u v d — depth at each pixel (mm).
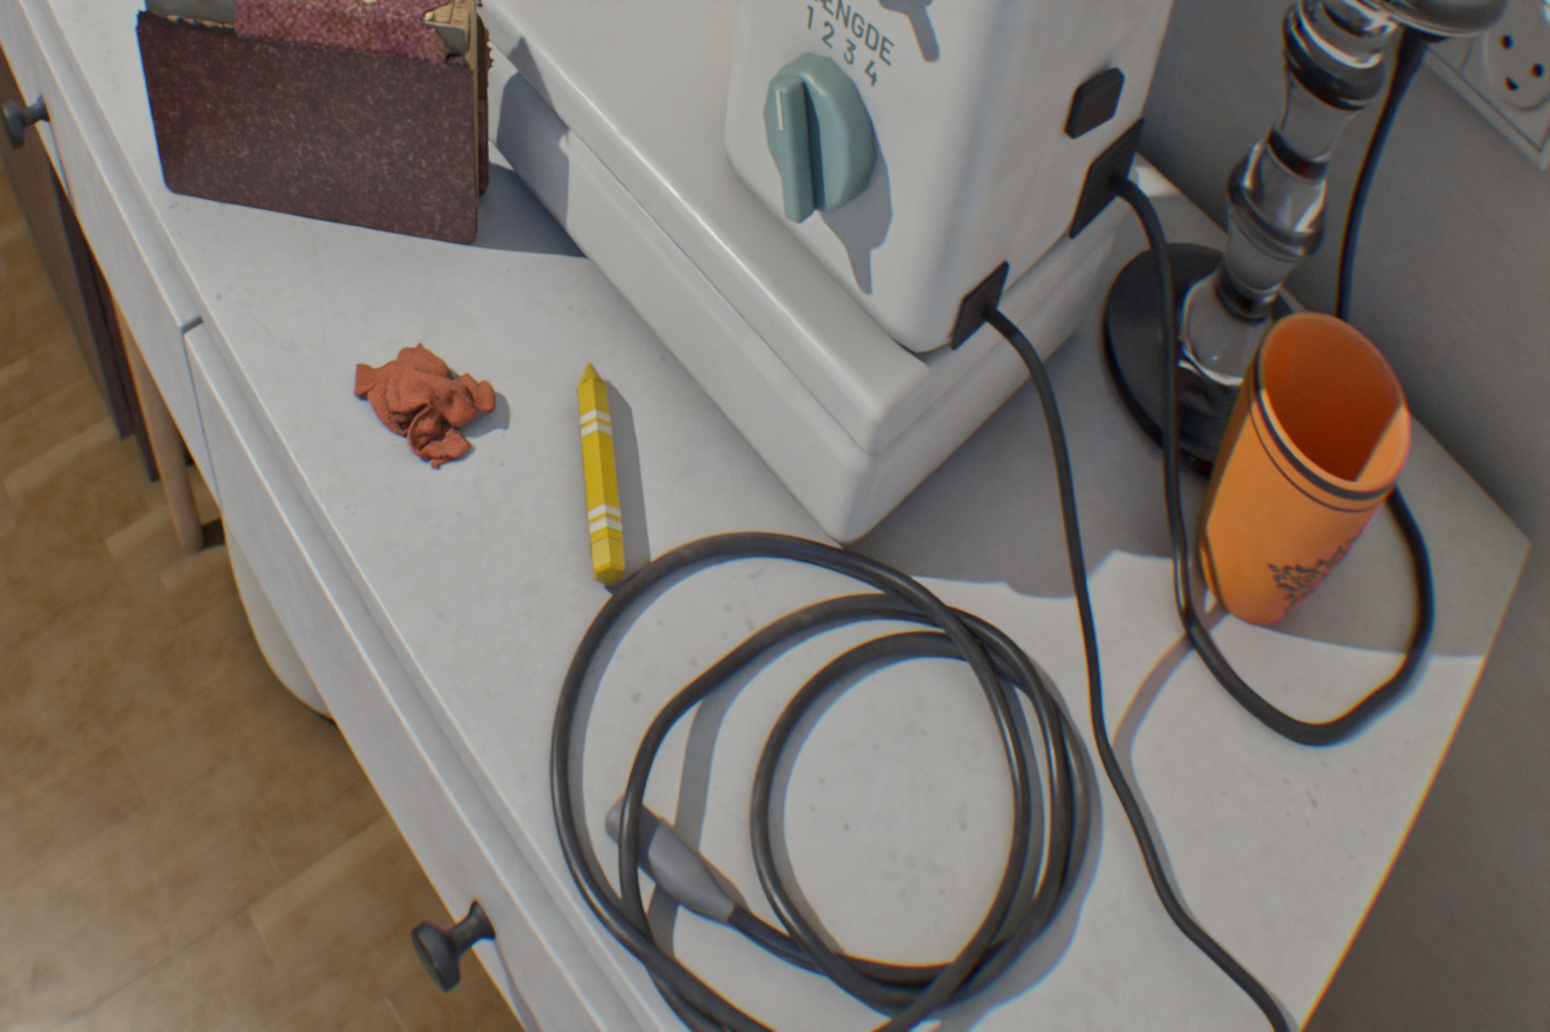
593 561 456
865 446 424
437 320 541
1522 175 437
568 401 516
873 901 380
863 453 433
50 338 1500
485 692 432
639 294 522
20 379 1456
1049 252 462
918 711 426
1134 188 444
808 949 358
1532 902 482
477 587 459
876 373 424
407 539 472
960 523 478
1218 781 397
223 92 544
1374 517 468
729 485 490
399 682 456
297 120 545
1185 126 608
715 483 491
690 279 488
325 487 485
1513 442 467
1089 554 466
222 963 1030
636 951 359
